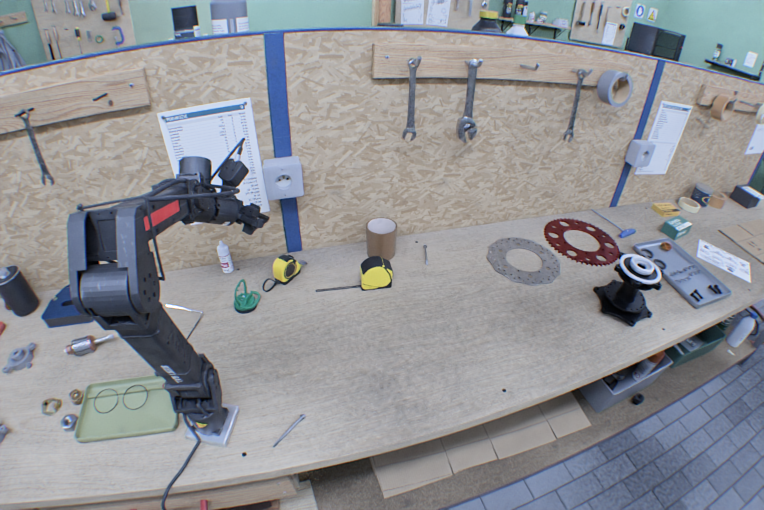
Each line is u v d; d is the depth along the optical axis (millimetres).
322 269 992
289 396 689
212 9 701
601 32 3669
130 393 643
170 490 527
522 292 958
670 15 3691
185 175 612
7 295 706
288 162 848
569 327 864
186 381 513
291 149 889
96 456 534
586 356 794
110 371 680
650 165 1310
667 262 1090
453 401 701
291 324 835
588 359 787
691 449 1411
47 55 2261
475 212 1175
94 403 607
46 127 638
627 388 1335
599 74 978
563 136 1019
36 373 643
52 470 496
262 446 602
